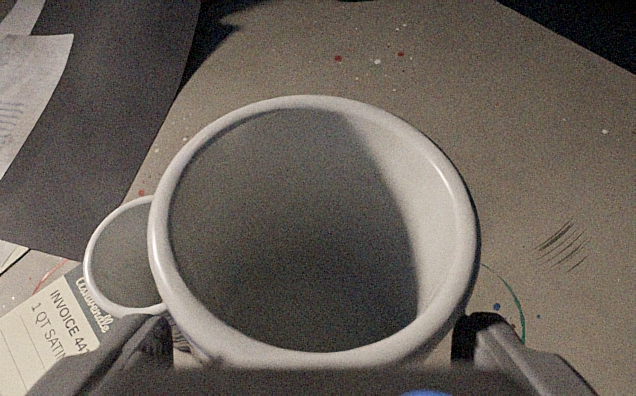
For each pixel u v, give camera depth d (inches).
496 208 16.64
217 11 22.31
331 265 8.70
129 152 18.92
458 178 5.22
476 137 18.04
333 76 19.96
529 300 15.10
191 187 5.27
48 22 22.38
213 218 6.18
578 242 15.85
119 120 19.70
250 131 5.70
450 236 5.11
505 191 16.91
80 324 15.77
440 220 5.45
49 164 18.86
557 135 17.81
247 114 5.57
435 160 5.37
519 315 14.91
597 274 15.31
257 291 8.42
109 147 19.11
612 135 17.63
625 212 16.21
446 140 18.08
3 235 17.45
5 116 20.22
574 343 14.41
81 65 20.86
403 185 6.05
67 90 20.59
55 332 15.71
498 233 16.21
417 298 6.26
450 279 4.57
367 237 7.46
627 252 15.57
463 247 4.76
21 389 14.95
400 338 4.20
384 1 21.78
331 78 19.91
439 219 5.47
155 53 20.48
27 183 18.49
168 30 20.58
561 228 16.12
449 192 5.17
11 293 16.56
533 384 3.59
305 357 4.06
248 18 21.94
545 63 19.42
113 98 20.14
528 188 16.90
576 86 18.78
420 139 5.51
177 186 4.97
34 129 19.79
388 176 6.19
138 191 18.08
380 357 4.09
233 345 4.07
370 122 5.72
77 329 15.70
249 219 7.07
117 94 20.19
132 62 20.45
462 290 4.49
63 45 21.52
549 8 70.10
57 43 21.69
